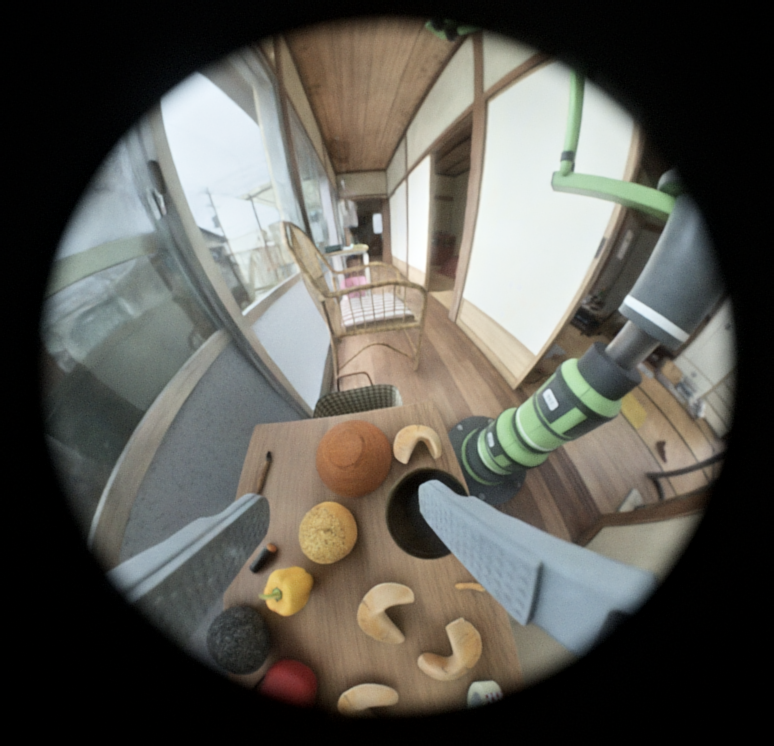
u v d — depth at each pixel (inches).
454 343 48.41
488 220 28.21
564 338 49.14
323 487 7.25
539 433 10.85
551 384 9.98
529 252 21.70
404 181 66.35
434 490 2.48
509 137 12.18
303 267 19.78
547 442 10.35
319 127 32.24
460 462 22.63
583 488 15.41
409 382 38.12
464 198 98.26
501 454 15.05
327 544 4.46
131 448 2.85
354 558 4.79
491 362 41.31
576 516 12.76
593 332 46.75
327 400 27.21
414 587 3.78
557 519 13.71
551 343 22.72
